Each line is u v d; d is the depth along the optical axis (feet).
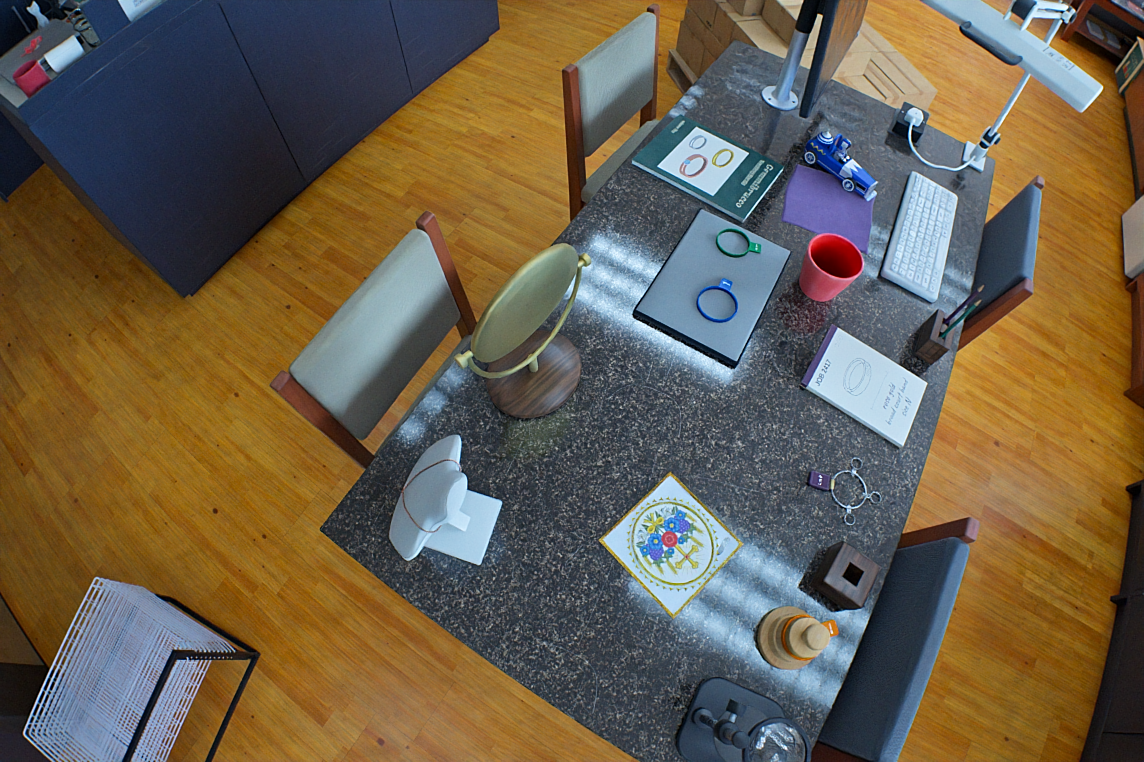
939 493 5.234
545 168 7.223
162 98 4.520
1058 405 5.713
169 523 4.949
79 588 4.568
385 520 2.675
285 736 4.127
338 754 4.091
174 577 4.706
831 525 2.690
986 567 4.863
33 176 7.423
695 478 2.805
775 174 3.790
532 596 2.526
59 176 5.176
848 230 3.613
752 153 3.886
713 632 2.455
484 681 4.437
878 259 3.505
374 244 6.597
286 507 5.088
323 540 4.956
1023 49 2.007
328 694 4.322
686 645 2.429
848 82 6.406
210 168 5.424
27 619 4.357
